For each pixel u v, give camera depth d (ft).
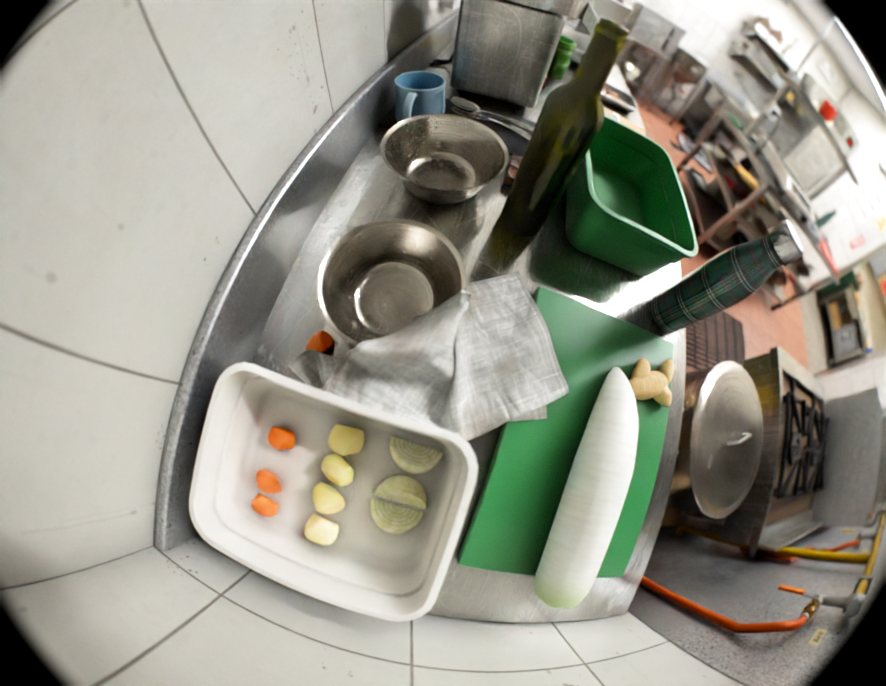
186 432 0.727
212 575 0.607
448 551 0.695
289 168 0.985
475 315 1.192
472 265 1.271
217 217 0.719
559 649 0.642
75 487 0.277
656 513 1.004
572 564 0.726
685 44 4.094
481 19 1.050
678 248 0.982
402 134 1.253
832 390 3.173
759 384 1.756
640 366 1.067
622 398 0.933
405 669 0.505
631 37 4.444
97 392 0.393
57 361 0.264
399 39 1.244
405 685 0.430
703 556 1.448
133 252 0.448
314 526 0.850
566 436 1.047
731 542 1.435
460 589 0.893
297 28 0.568
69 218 0.232
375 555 0.911
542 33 1.035
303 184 1.056
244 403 0.909
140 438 0.554
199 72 0.376
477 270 1.266
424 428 0.791
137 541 0.468
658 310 1.228
